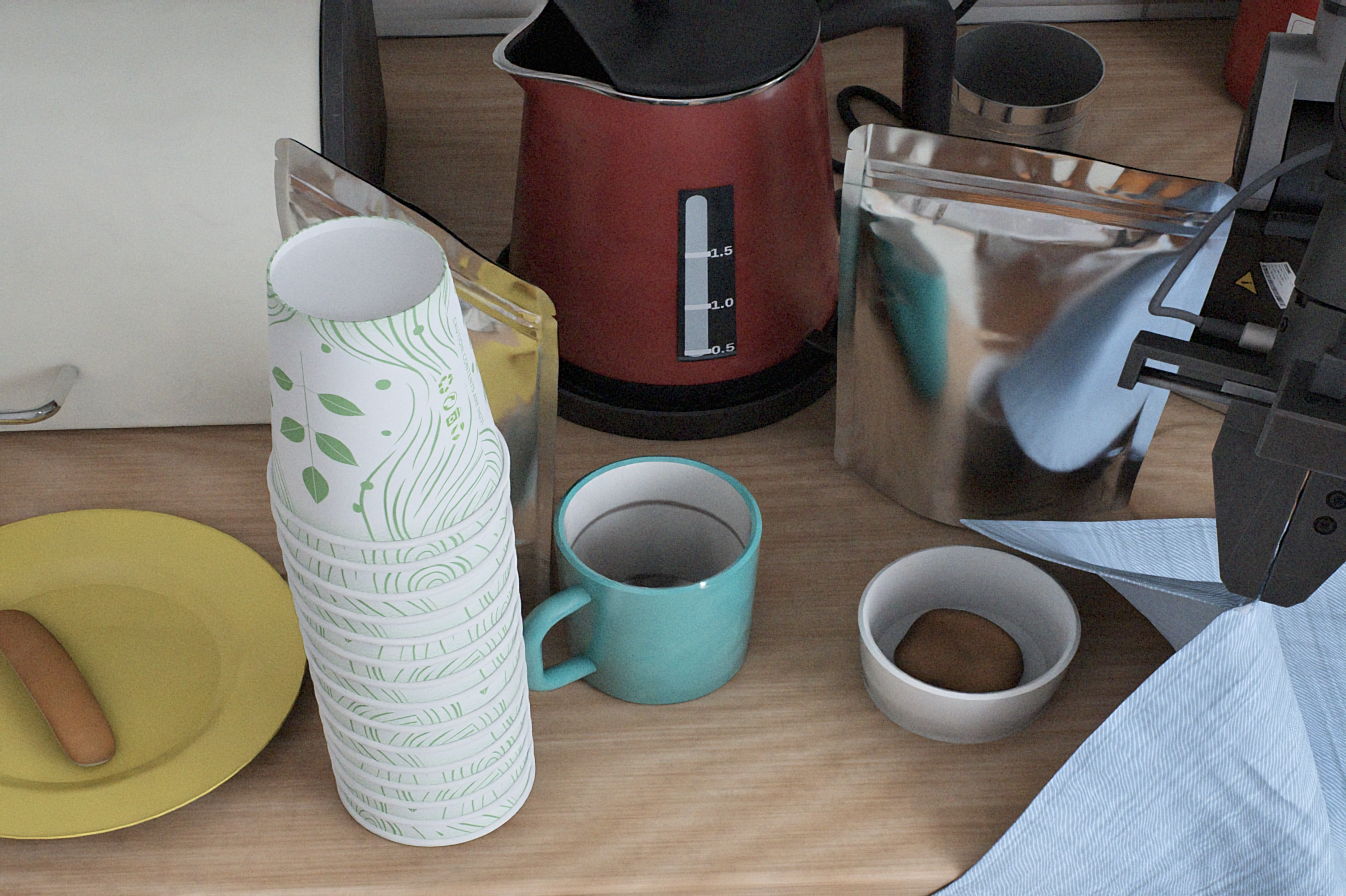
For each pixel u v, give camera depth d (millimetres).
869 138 907
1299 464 766
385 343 686
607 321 1041
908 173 913
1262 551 850
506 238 1183
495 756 891
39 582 1010
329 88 1019
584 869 917
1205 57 1294
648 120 950
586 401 1071
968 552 979
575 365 1074
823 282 1067
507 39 968
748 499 934
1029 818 902
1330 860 893
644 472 955
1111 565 996
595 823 932
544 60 1025
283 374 709
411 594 775
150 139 1017
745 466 1071
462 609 799
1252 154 1003
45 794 926
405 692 830
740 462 1073
